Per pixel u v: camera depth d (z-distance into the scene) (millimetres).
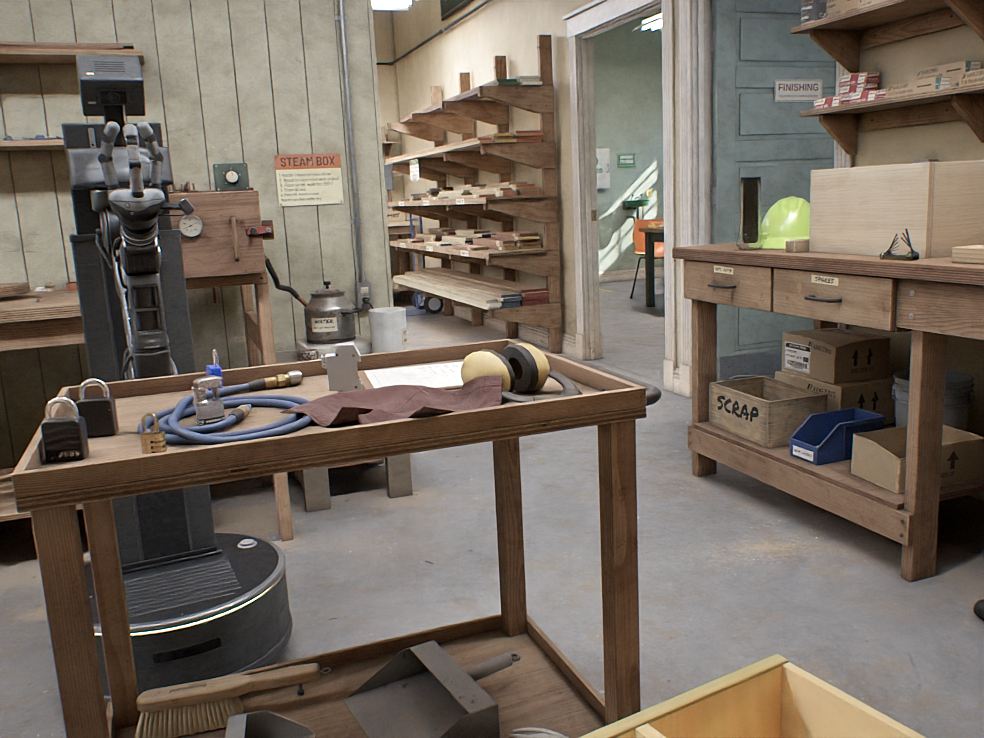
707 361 3255
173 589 1972
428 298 8406
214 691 1593
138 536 2083
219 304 3446
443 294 6668
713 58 4285
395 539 2858
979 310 2055
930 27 2937
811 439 2849
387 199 9534
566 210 5792
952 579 2383
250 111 3372
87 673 1101
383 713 1617
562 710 1606
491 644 1855
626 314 7806
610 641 1401
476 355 1394
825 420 2857
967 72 2636
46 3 3073
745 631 2160
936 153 2996
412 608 2367
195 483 1099
